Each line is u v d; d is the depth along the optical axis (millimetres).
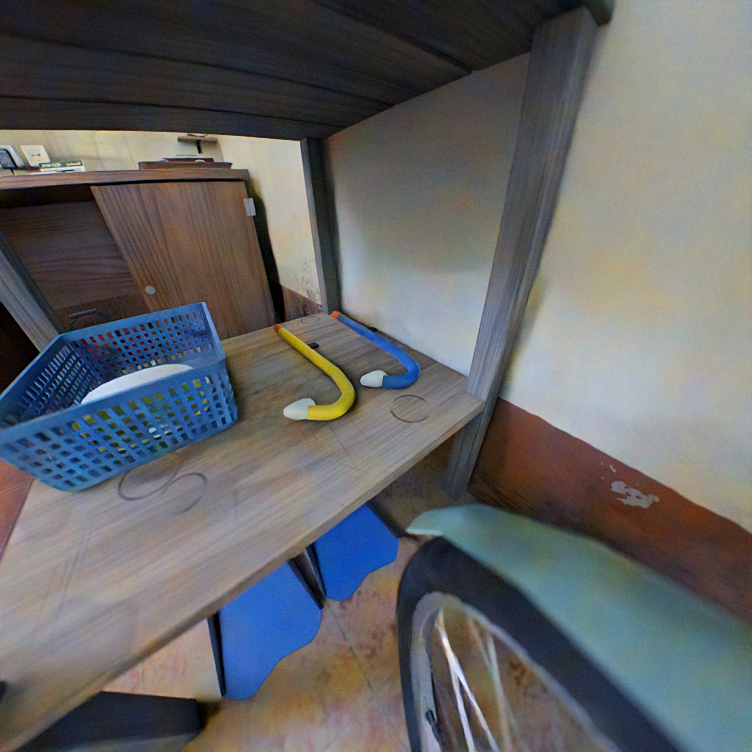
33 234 925
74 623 179
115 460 290
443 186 384
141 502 273
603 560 98
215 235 926
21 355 912
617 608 79
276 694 333
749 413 208
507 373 416
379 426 368
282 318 1397
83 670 157
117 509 265
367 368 502
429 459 687
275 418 388
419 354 543
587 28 180
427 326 528
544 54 198
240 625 399
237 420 386
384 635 391
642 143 207
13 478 642
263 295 1136
